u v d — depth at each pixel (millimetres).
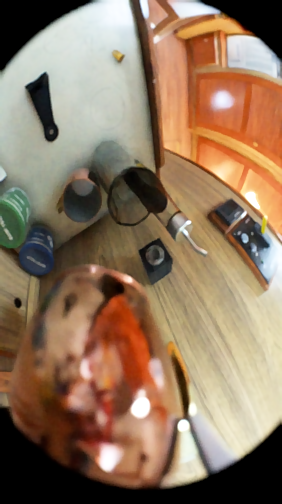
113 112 177
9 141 77
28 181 156
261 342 101
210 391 93
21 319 137
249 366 90
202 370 117
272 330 100
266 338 100
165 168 456
